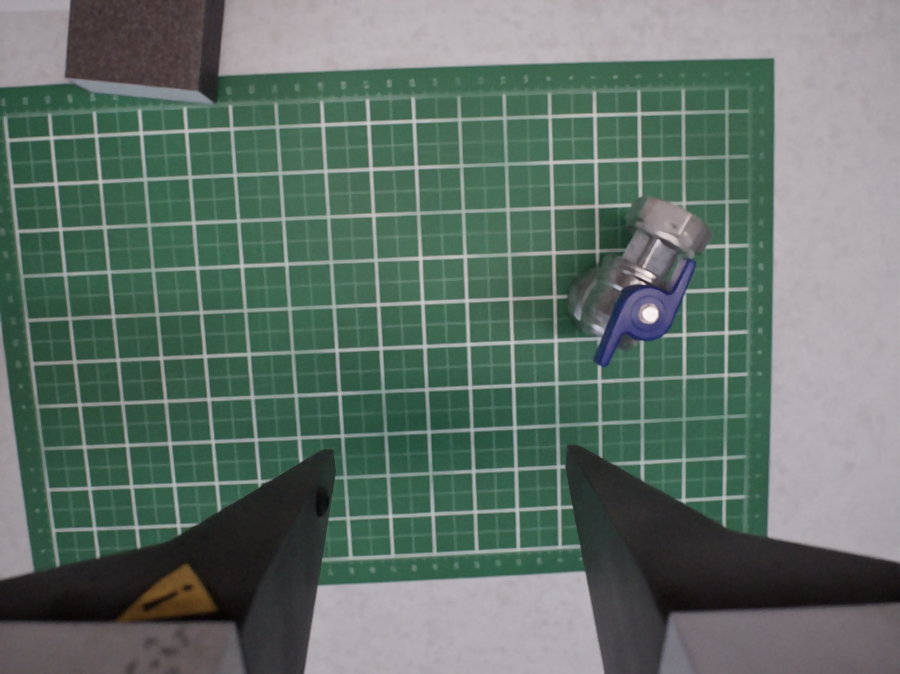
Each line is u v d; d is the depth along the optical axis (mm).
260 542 90
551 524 376
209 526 96
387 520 372
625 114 350
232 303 355
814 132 356
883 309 369
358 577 376
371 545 374
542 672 389
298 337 358
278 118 344
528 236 356
